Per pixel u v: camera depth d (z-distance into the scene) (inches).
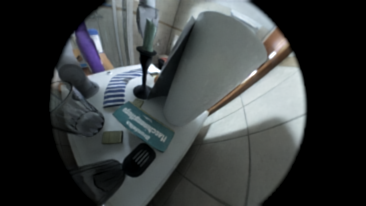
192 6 36.67
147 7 5.64
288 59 4.27
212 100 4.90
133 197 3.89
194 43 3.06
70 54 3.30
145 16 6.54
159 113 10.20
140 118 4.68
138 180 4.93
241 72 2.83
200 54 3.06
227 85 3.63
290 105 2.74
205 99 4.81
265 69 7.51
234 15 24.53
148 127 4.55
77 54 11.70
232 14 25.47
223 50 2.39
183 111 6.65
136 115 4.68
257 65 2.47
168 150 7.73
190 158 10.02
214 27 2.03
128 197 3.74
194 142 14.08
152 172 5.81
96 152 4.67
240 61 2.41
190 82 4.34
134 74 12.47
